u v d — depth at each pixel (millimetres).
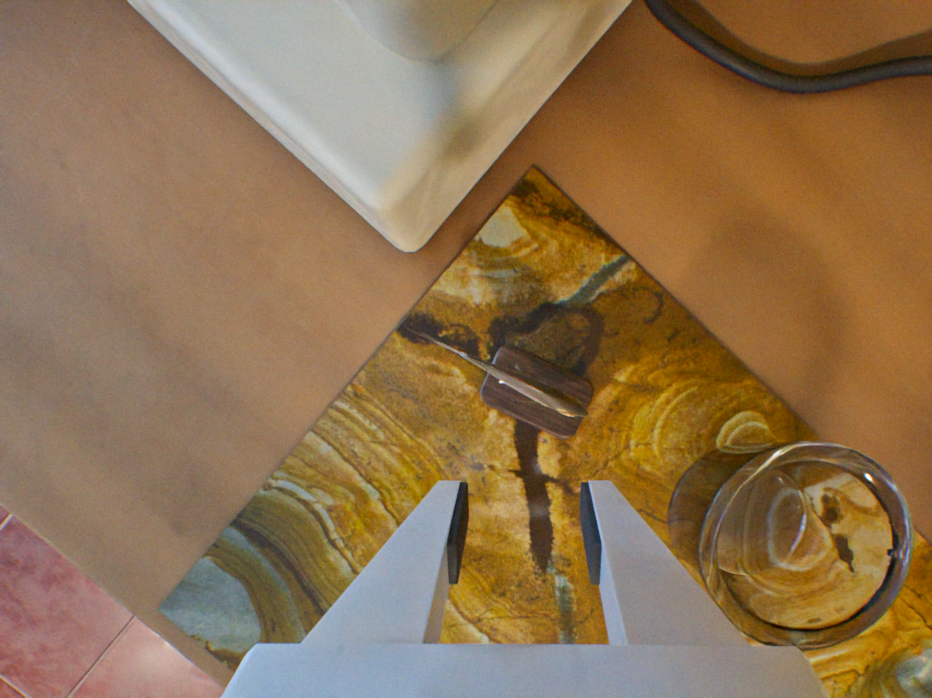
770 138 280
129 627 1095
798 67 277
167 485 299
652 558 132
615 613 119
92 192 282
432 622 118
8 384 293
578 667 73
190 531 302
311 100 208
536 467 297
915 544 302
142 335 290
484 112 221
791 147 281
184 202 283
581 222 283
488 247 284
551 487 298
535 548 302
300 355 292
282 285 288
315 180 282
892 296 289
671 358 291
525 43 209
